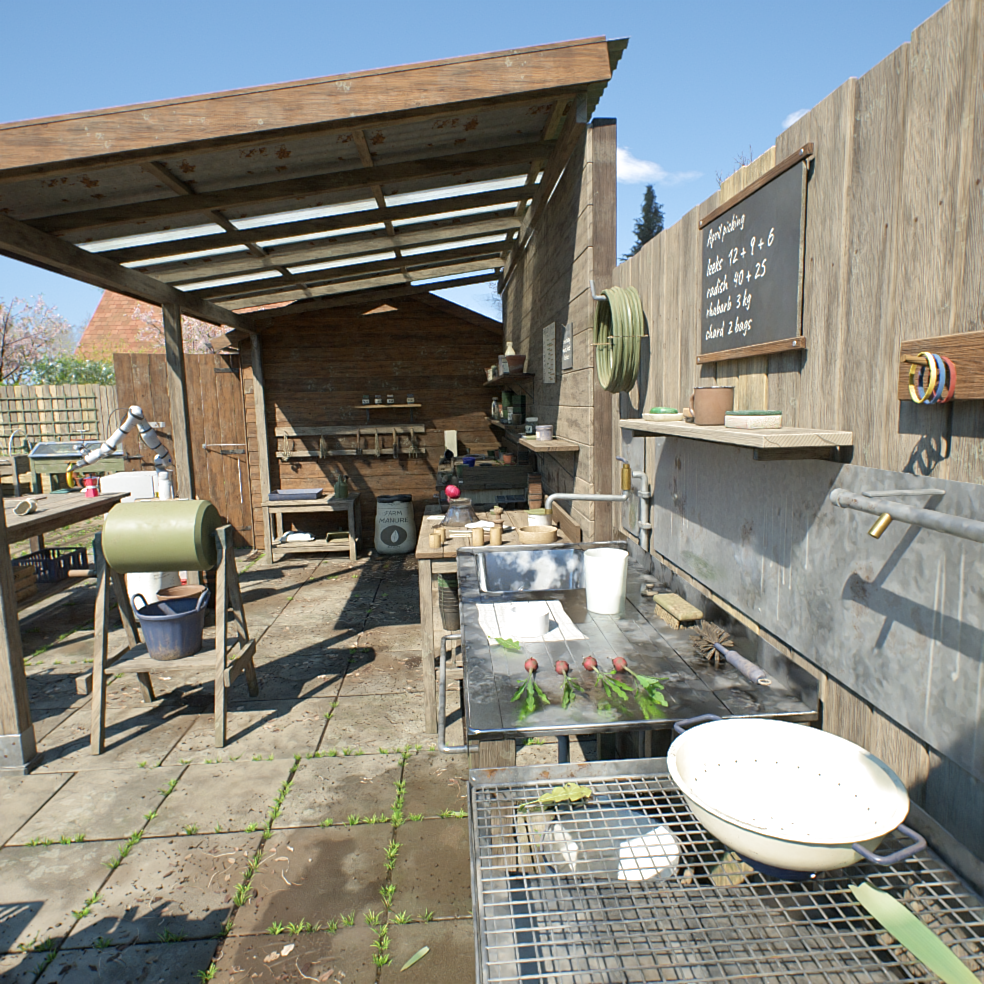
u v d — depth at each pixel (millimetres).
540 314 3844
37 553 4900
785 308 1225
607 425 2631
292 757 2728
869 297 1014
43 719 3118
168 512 2832
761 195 1302
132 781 2579
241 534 6731
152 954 1759
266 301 5488
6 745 2636
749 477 1418
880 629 998
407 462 6582
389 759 2694
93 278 3418
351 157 2998
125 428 4647
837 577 1106
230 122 2305
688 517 1791
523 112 2836
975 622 816
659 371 2018
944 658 869
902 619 948
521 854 841
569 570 2410
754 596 1414
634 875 1498
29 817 2370
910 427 934
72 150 2282
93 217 2984
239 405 6585
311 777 2576
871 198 1001
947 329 859
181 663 2878
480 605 1764
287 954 1747
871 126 995
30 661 3850
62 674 3638
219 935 1812
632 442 2313
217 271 4241
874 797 823
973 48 808
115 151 2292
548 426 3179
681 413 1714
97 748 2777
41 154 2277
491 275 6199
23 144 2269
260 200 3028
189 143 2318
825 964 889
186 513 2832
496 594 1874
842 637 1097
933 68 868
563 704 1169
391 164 3044
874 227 996
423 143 2975
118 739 2911
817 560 1164
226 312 5334
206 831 2265
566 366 3027
